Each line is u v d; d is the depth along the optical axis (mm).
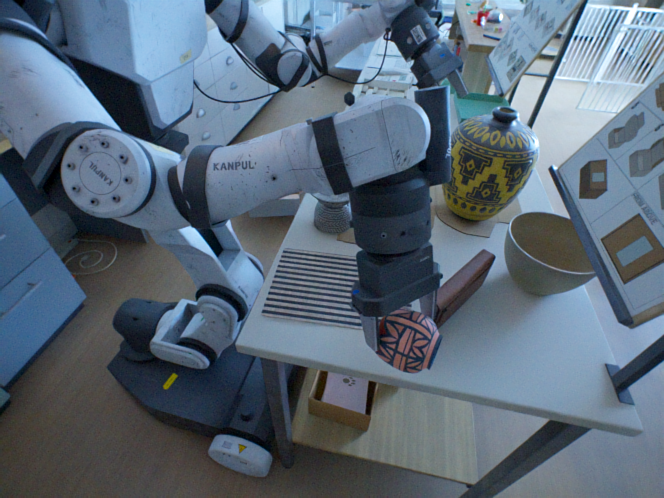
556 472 1208
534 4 1215
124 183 309
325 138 303
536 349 642
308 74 808
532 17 1179
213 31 2194
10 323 1246
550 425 690
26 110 325
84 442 1216
